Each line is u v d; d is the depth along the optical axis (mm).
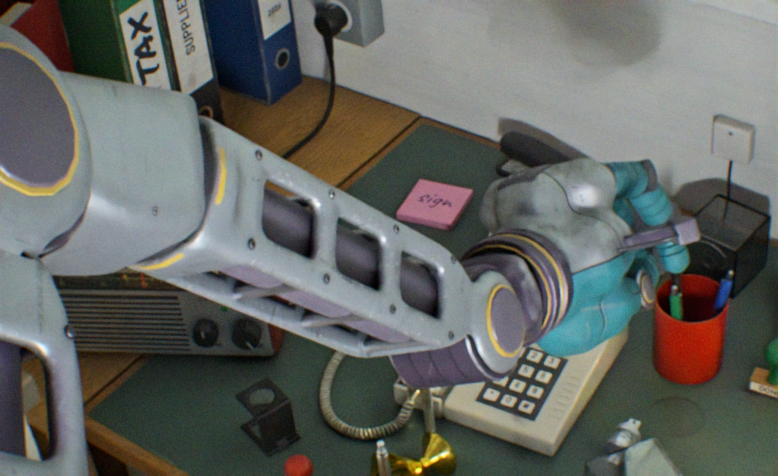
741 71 1627
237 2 1964
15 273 549
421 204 1826
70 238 646
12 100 566
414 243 864
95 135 634
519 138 1839
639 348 1601
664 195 1184
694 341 1505
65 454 536
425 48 1931
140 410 1589
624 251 1062
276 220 767
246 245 727
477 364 915
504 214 1069
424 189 1851
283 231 771
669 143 1758
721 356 1547
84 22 1773
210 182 704
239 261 729
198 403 1591
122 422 1576
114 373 1640
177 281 774
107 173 632
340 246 814
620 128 1795
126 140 653
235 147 729
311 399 1582
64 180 581
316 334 874
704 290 1554
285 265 753
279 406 1498
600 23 1718
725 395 1531
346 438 1531
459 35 1878
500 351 923
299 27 2068
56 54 1768
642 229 1225
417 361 933
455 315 891
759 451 1463
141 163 656
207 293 794
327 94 2065
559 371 1525
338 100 2051
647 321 1635
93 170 624
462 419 1523
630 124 1781
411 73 1977
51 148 577
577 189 1071
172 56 1843
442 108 1979
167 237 677
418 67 1961
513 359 942
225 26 2011
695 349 1512
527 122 1892
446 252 896
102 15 1741
